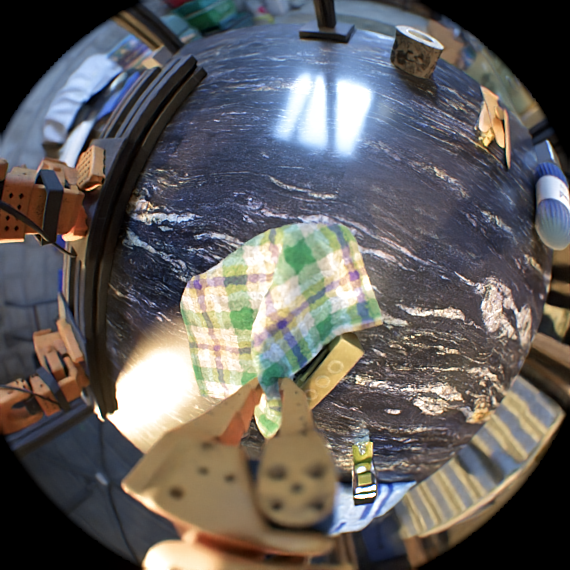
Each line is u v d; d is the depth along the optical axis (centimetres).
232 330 13.0
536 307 6.7
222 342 13.8
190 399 16.6
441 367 10.7
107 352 20.4
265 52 10.3
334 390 12.9
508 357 8.4
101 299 17.4
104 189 11.3
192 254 14.3
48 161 6.2
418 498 20.1
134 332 17.5
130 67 26.6
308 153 11.4
